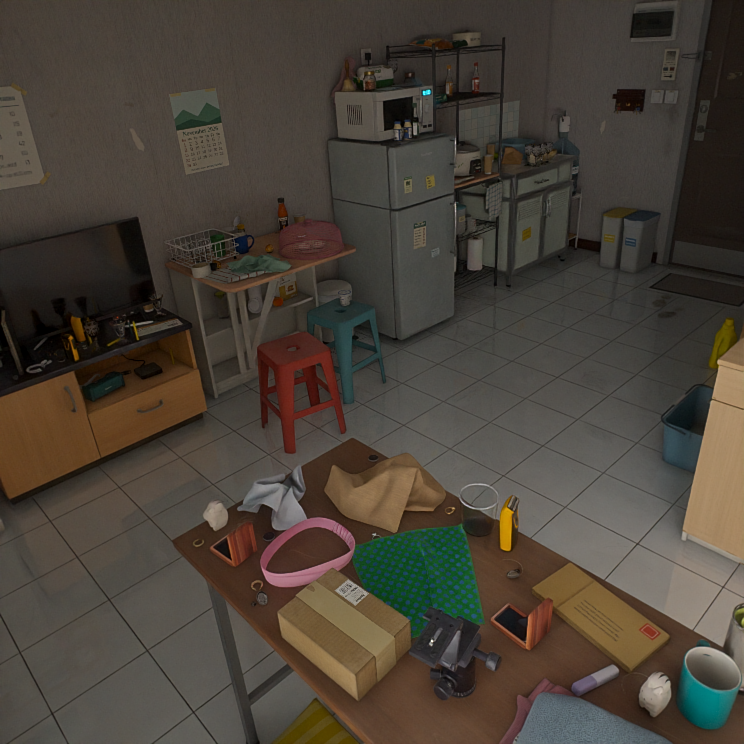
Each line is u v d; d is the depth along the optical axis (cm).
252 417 326.5
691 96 433.8
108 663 200.3
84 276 285.1
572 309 424.8
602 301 433.8
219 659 199.2
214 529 143.6
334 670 106.6
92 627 213.2
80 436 280.8
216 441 308.7
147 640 207.2
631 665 106.5
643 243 469.3
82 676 196.7
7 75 257.1
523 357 367.7
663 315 407.7
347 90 353.1
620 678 105.9
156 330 294.7
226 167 336.5
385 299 385.3
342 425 306.4
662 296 435.4
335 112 374.1
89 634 210.7
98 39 275.9
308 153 369.7
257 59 329.8
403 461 161.2
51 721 184.0
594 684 102.4
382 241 368.3
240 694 162.5
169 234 325.9
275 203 364.6
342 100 354.6
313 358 285.4
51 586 230.8
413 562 131.7
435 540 137.0
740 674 95.0
